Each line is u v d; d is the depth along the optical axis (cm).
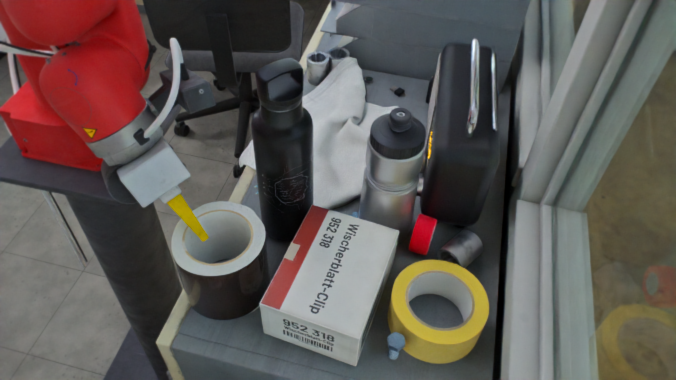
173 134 226.6
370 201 71.0
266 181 68.0
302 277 64.7
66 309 171.8
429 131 79.6
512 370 57.7
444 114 72.5
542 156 67.8
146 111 58.4
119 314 171.1
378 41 99.2
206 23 165.2
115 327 168.2
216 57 170.6
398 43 98.4
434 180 71.5
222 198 204.0
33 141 78.0
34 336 165.5
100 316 170.5
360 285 64.2
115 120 55.6
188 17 163.4
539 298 63.6
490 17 90.5
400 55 100.0
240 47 172.7
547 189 70.7
